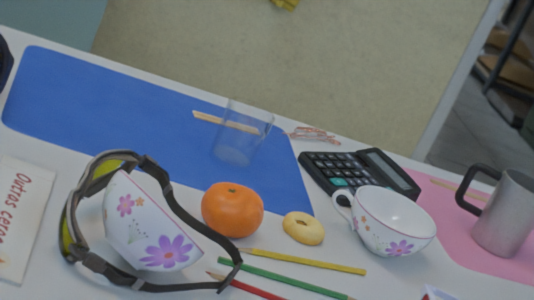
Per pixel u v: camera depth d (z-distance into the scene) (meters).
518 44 5.988
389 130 3.102
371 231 1.045
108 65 1.267
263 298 0.891
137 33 2.800
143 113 1.165
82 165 0.978
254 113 1.335
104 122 1.093
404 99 3.056
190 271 0.879
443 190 1.374
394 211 1.135
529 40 6.331
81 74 1.195
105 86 1.192
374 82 3.008
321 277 0.977
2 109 1.015
